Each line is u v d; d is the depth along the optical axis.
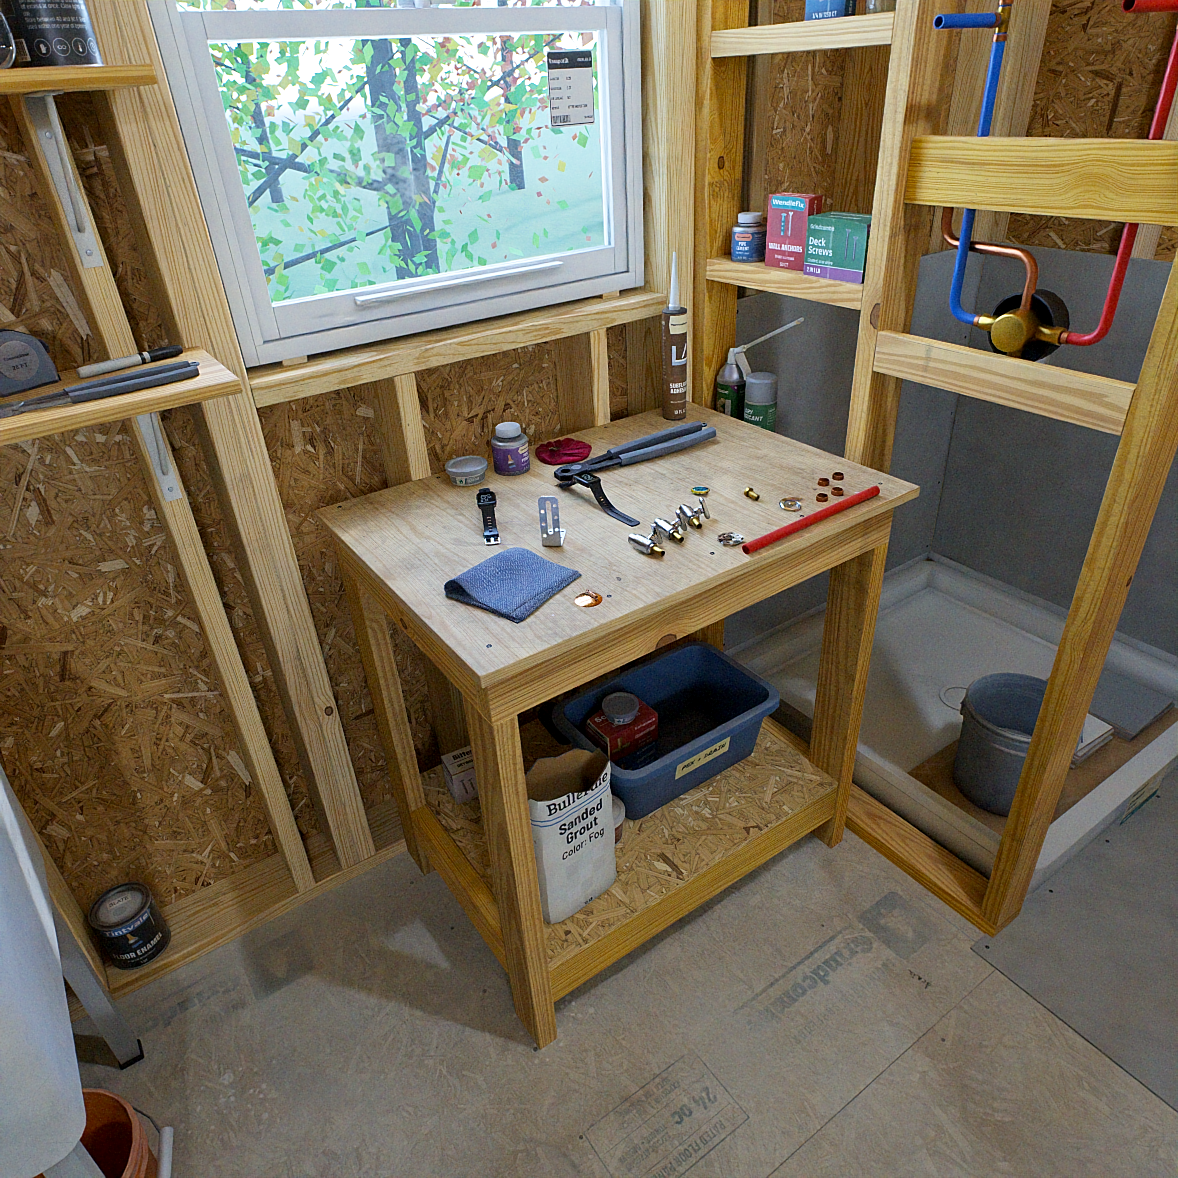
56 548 1.358
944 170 1.217
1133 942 1.604
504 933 1.415
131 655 1.498
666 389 1.684
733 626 2.225
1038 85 2.045
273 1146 1.377
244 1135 1.393
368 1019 1.556
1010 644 2.373
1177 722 1.972
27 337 1.052
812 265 1.450
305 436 1.516
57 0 0.914
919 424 2.334
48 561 1.359
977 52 2.013
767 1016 1.522
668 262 1.644
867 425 1.466
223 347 1.248
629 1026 1.519
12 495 1.292
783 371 1.934
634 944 1.535
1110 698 2.106
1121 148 1.026
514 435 1.486
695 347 1.757
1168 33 1.803
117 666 1.492
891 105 1.225
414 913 1.751
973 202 1.198
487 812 1.251
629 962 1.629
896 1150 1.324
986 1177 1.286
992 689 1.901
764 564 1.283
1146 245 1.922
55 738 1.482
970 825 1.702
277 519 1.404
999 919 1.599
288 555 1.441
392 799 1.982
